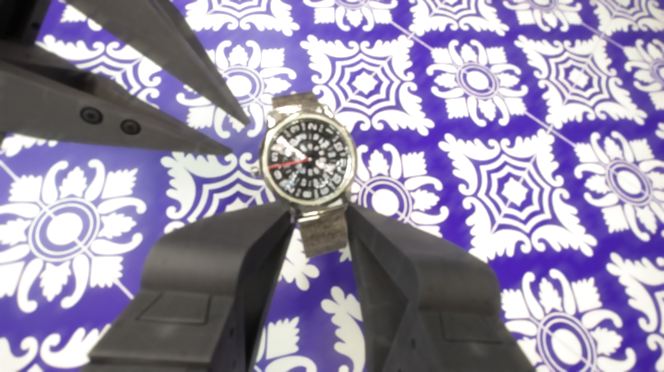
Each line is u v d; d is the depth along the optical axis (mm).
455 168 223
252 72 235
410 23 274
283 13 262
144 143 94
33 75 79
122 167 196
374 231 82
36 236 176
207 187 198
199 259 50
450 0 292
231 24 251
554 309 193
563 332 188
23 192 184
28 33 98
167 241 52
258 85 231
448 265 56
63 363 155
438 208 210
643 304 200
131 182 193
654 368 186
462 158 227
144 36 80
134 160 199
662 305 202
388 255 70
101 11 74
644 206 229
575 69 275
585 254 209
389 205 207
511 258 202
